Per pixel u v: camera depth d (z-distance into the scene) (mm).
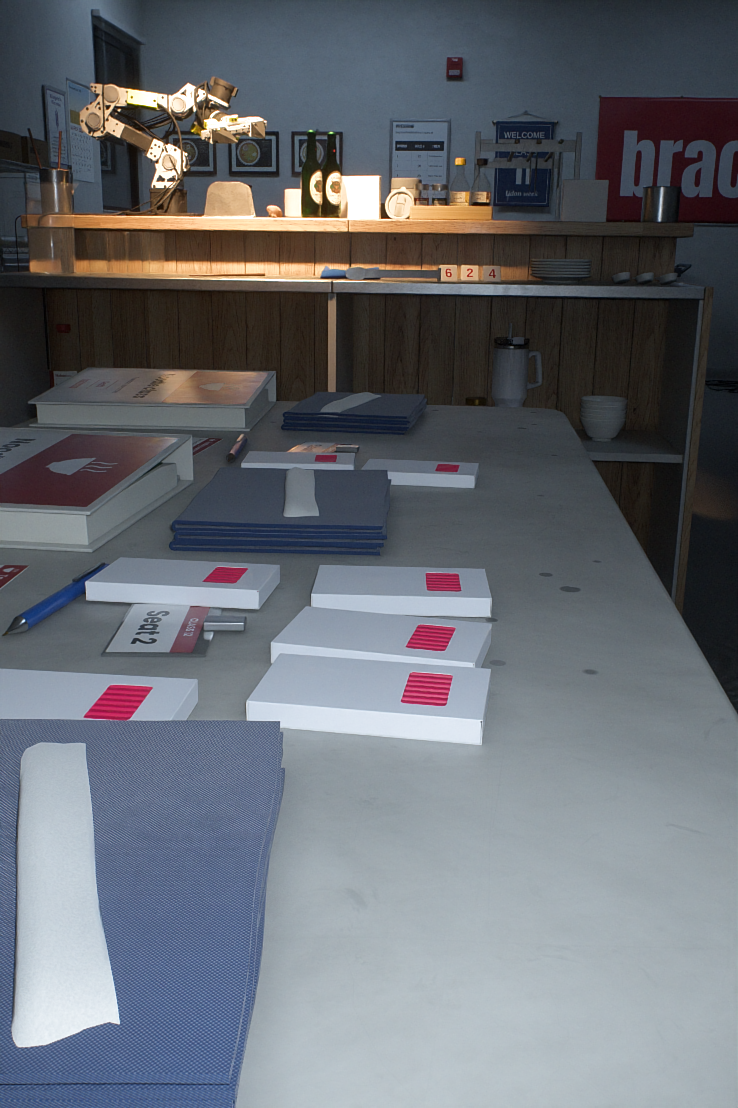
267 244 2945
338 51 8214
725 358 8569
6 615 704
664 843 444
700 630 2895
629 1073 319
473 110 8241
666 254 2860
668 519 2781
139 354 3058
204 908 354
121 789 431
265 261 2957
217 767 449
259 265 2962
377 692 557
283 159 8461
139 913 351
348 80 8263
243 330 3014
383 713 533
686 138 8150
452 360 2984
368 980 358
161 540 889
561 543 897
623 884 414
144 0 8239
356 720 537
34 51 6280
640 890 411
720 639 2830
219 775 442
